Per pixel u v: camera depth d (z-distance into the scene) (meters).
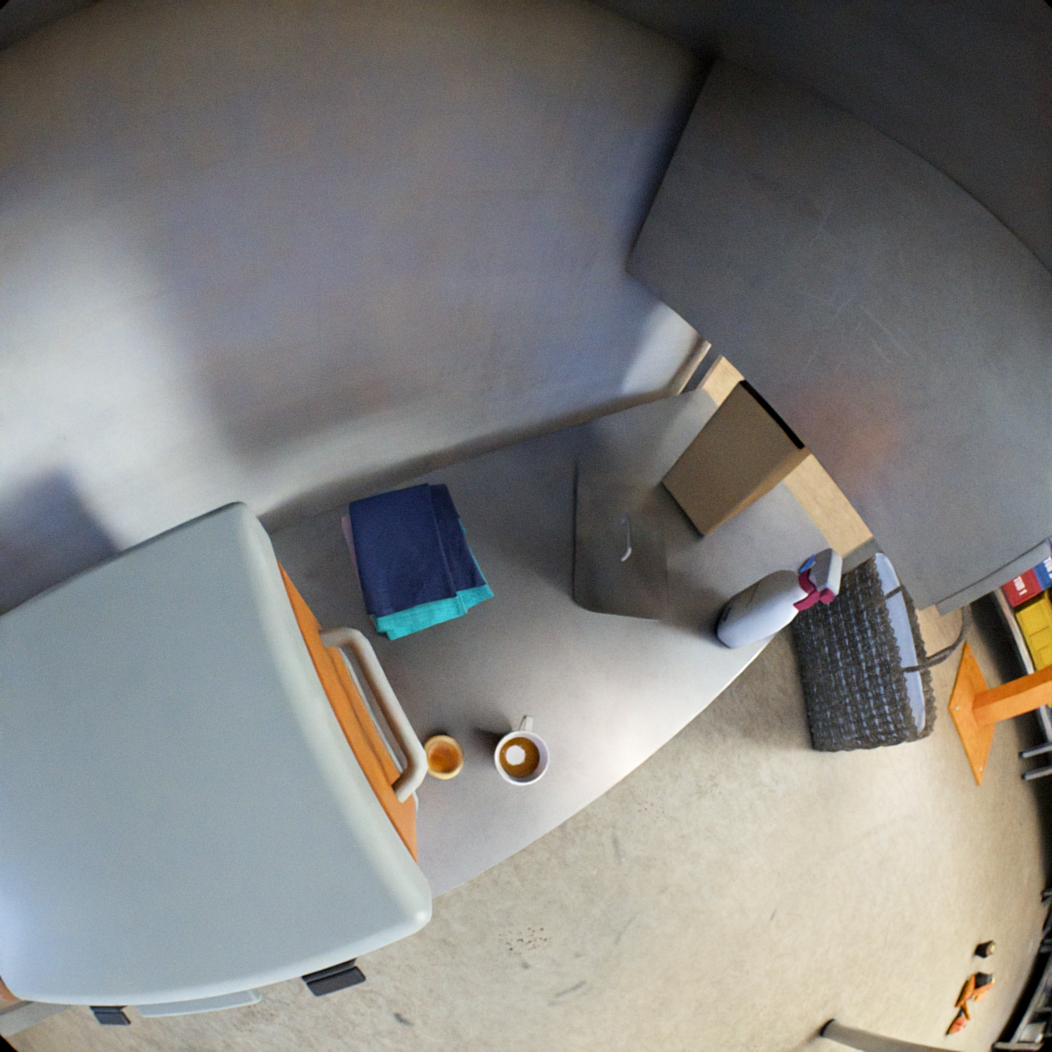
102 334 0.228
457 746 0.443
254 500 0.542
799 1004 0.393
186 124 0.146
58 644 0.128
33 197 0.092
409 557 0.542
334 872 0.126
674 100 0.316
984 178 0.093
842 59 0.093
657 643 0.587
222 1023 0.228
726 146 0.299
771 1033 0.350
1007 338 0.166
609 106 0.306
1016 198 0.076
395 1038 0.319
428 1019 0.358
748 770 0.715
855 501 0.357
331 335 0.409
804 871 0.598
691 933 0.514
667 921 0.527
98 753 0.113
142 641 0.149
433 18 0.166
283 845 0.126
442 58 0.205
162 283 0.240
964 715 0.897
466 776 0.441
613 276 0.563
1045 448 0.161
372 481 0.681
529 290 0.512
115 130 0.108
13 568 0.283
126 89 0.087
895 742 0.571
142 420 0.326
